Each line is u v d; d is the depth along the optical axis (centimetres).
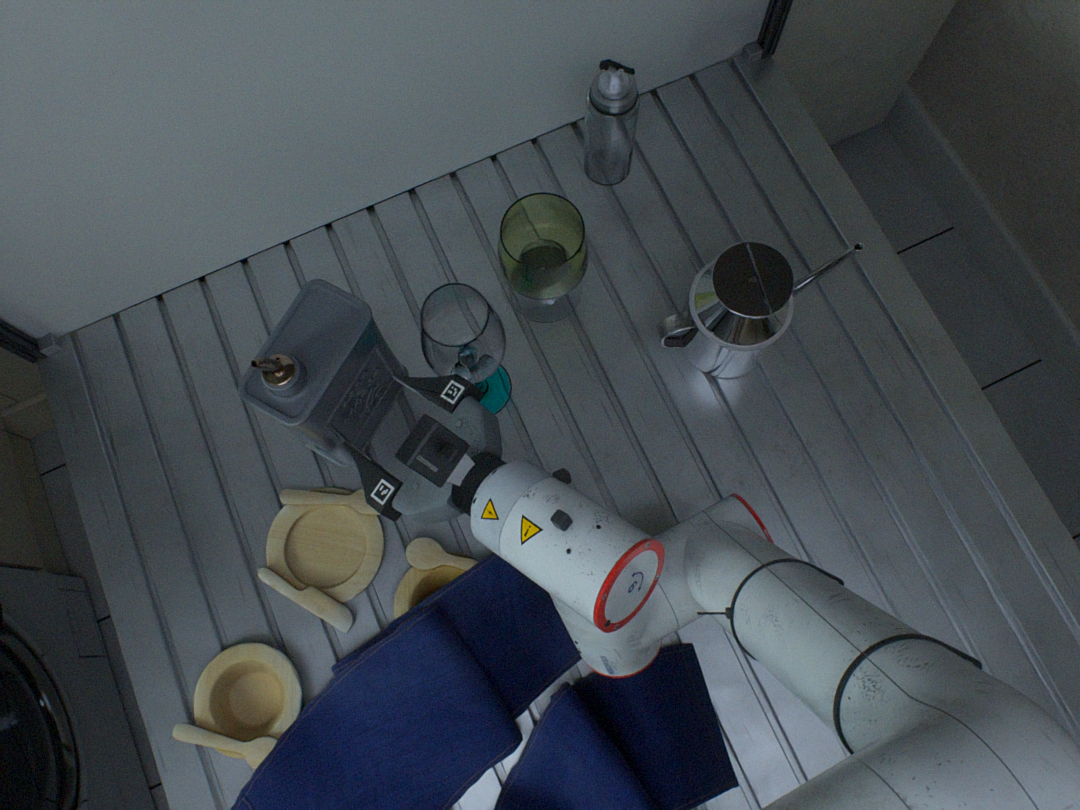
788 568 57.9
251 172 89.6
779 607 54.0
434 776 84.5
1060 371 169.4
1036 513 92.2
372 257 103.3
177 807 86.9
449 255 103.0
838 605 50.6
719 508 72.9
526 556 64.2
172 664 91.1
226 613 92.2
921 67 171.7
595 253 103.1
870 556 91.6
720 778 82.4
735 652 89.5
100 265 92.8
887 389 96.6
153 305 102.5
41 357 100.4
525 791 85.9
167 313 103.5
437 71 87.7
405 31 80.5
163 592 93.0
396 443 96.8
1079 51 134.2
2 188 76.3
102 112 73.5
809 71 148.3
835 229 103.0
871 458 94.5
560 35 90.9
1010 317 176.2
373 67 83.1
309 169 93.4
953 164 173.2
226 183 89.5
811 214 103.0
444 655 84.0
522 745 87.5
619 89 88.8
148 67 71.3
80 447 97.9
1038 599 89.7
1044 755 33.4
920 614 89.8
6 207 78.7
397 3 76.8
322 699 85.4
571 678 89.2
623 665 71.7
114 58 68.9
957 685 39.0
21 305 93.0
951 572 90.8
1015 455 94.1
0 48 63.4
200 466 96.8
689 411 96.7
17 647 127.2
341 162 94.8
